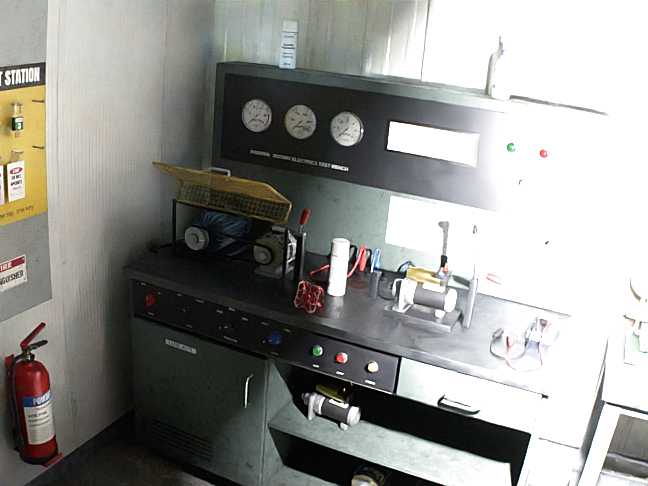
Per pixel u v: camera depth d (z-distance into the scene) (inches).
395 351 84.82
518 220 96.93
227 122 112.96
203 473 110.23
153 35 103.51
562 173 92.18
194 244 101.56
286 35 106.08
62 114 89.79
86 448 110.02
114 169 102.88
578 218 92.89
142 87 104.33
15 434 92.70
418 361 84.26
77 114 92.62
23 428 88.86
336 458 112.13
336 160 106.48
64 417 103.57
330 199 108.96
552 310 98.44
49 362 98.09
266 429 99.19
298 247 97.11
